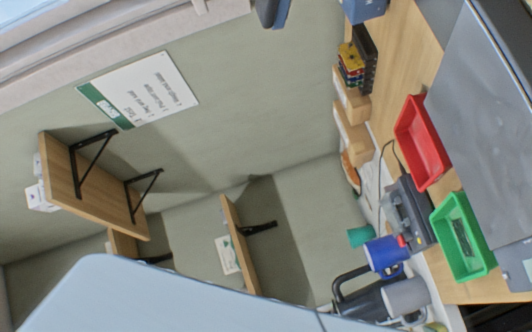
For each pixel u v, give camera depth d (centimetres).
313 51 99.7
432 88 45.2
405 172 77.9
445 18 45.3
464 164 43.6
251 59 95.1
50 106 85.8
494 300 57.6
